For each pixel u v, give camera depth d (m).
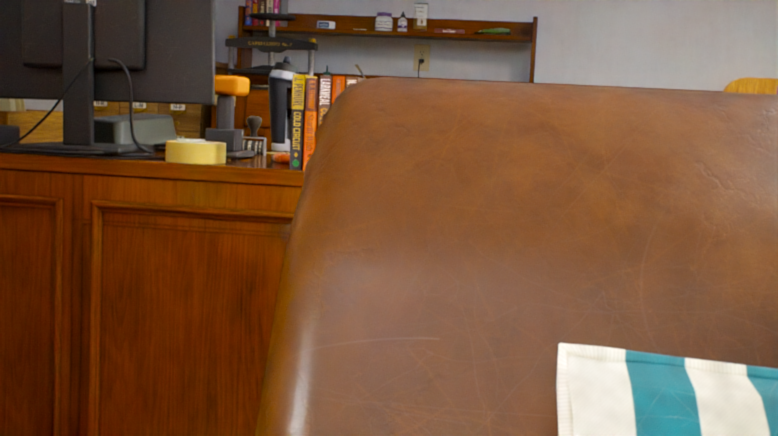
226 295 1.892
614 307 0.591
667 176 0.646
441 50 4.267
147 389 1.933
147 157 1.951
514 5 4.206
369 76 4.298
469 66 4.258
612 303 0.592
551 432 0.567
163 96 2.034
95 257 1.911
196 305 1.903
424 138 0.688
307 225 0.654
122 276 1.917
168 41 2.021
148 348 1.925
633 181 0.644
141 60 2.010
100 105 3.979
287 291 0.639
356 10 4.300
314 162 0.705
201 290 1.898
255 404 1.906
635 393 0.480
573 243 0.613
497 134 0.685
